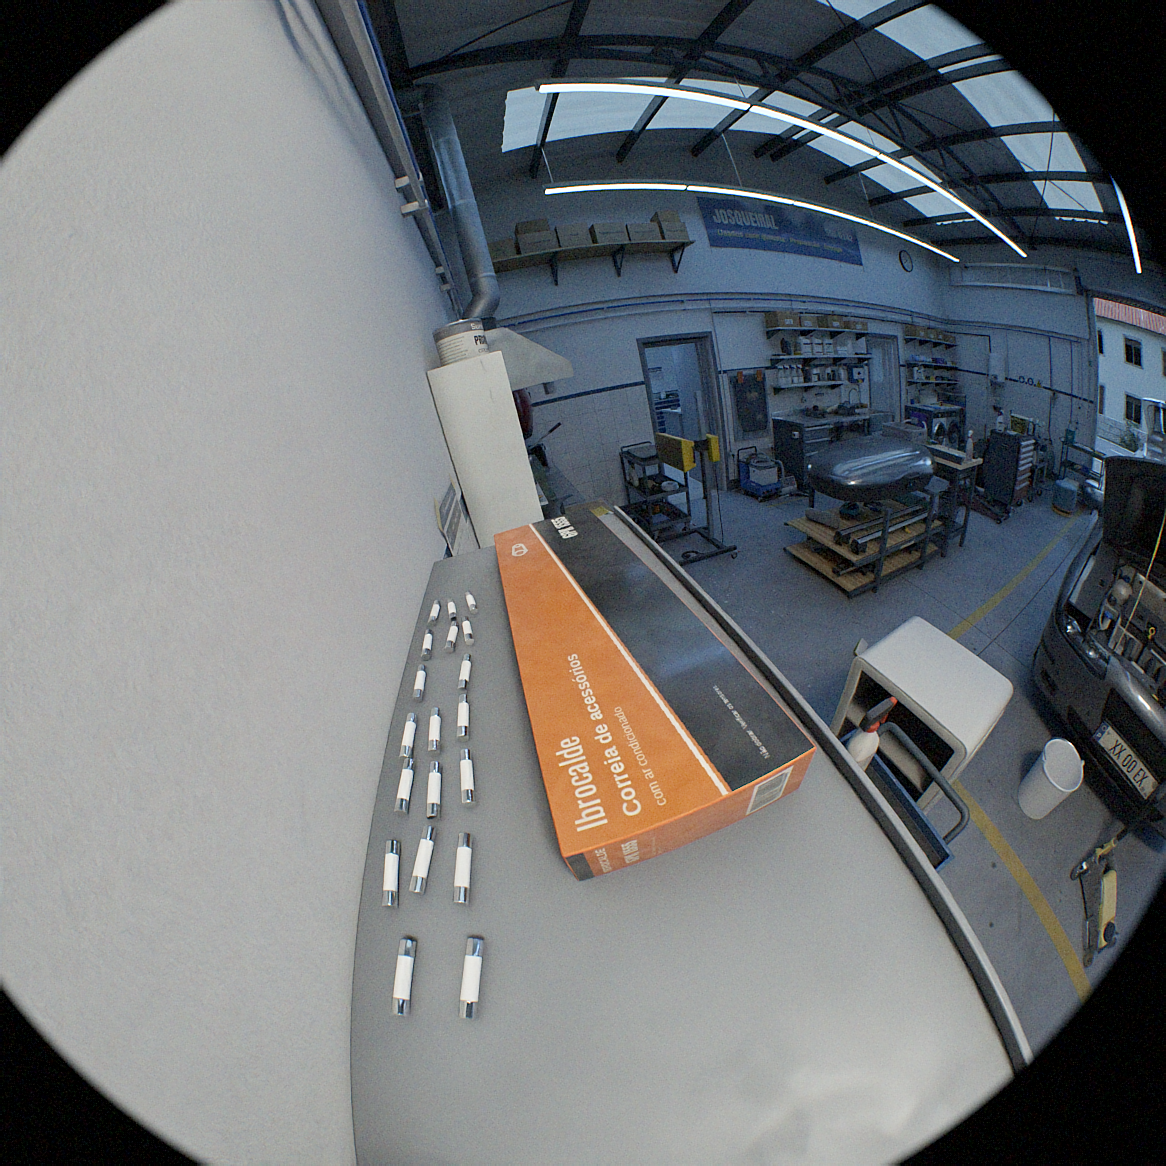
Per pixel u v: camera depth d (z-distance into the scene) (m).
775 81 0.860
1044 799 0.515
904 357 4.121
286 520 0.162
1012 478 2.271
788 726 0.119
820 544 2.835
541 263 3.300
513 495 0.800
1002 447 2.305
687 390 4.761
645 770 0.123
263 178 0.121
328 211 0.238
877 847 0.085
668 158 2.754
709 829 0.115
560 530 0.336
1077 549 1.490
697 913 0.092
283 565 0.153
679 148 2.649
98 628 0.053
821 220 3.094
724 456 4.579
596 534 0.311
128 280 0.053
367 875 0.125
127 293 0.055
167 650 0.077
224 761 0.086
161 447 0.084
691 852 0.114
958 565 2.213
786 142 2.250
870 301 3.639
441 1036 0.062
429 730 0.202
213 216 0.088
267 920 0.068
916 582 2.266
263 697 0.117
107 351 0.053
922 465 2.002
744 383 4.130
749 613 2.615
